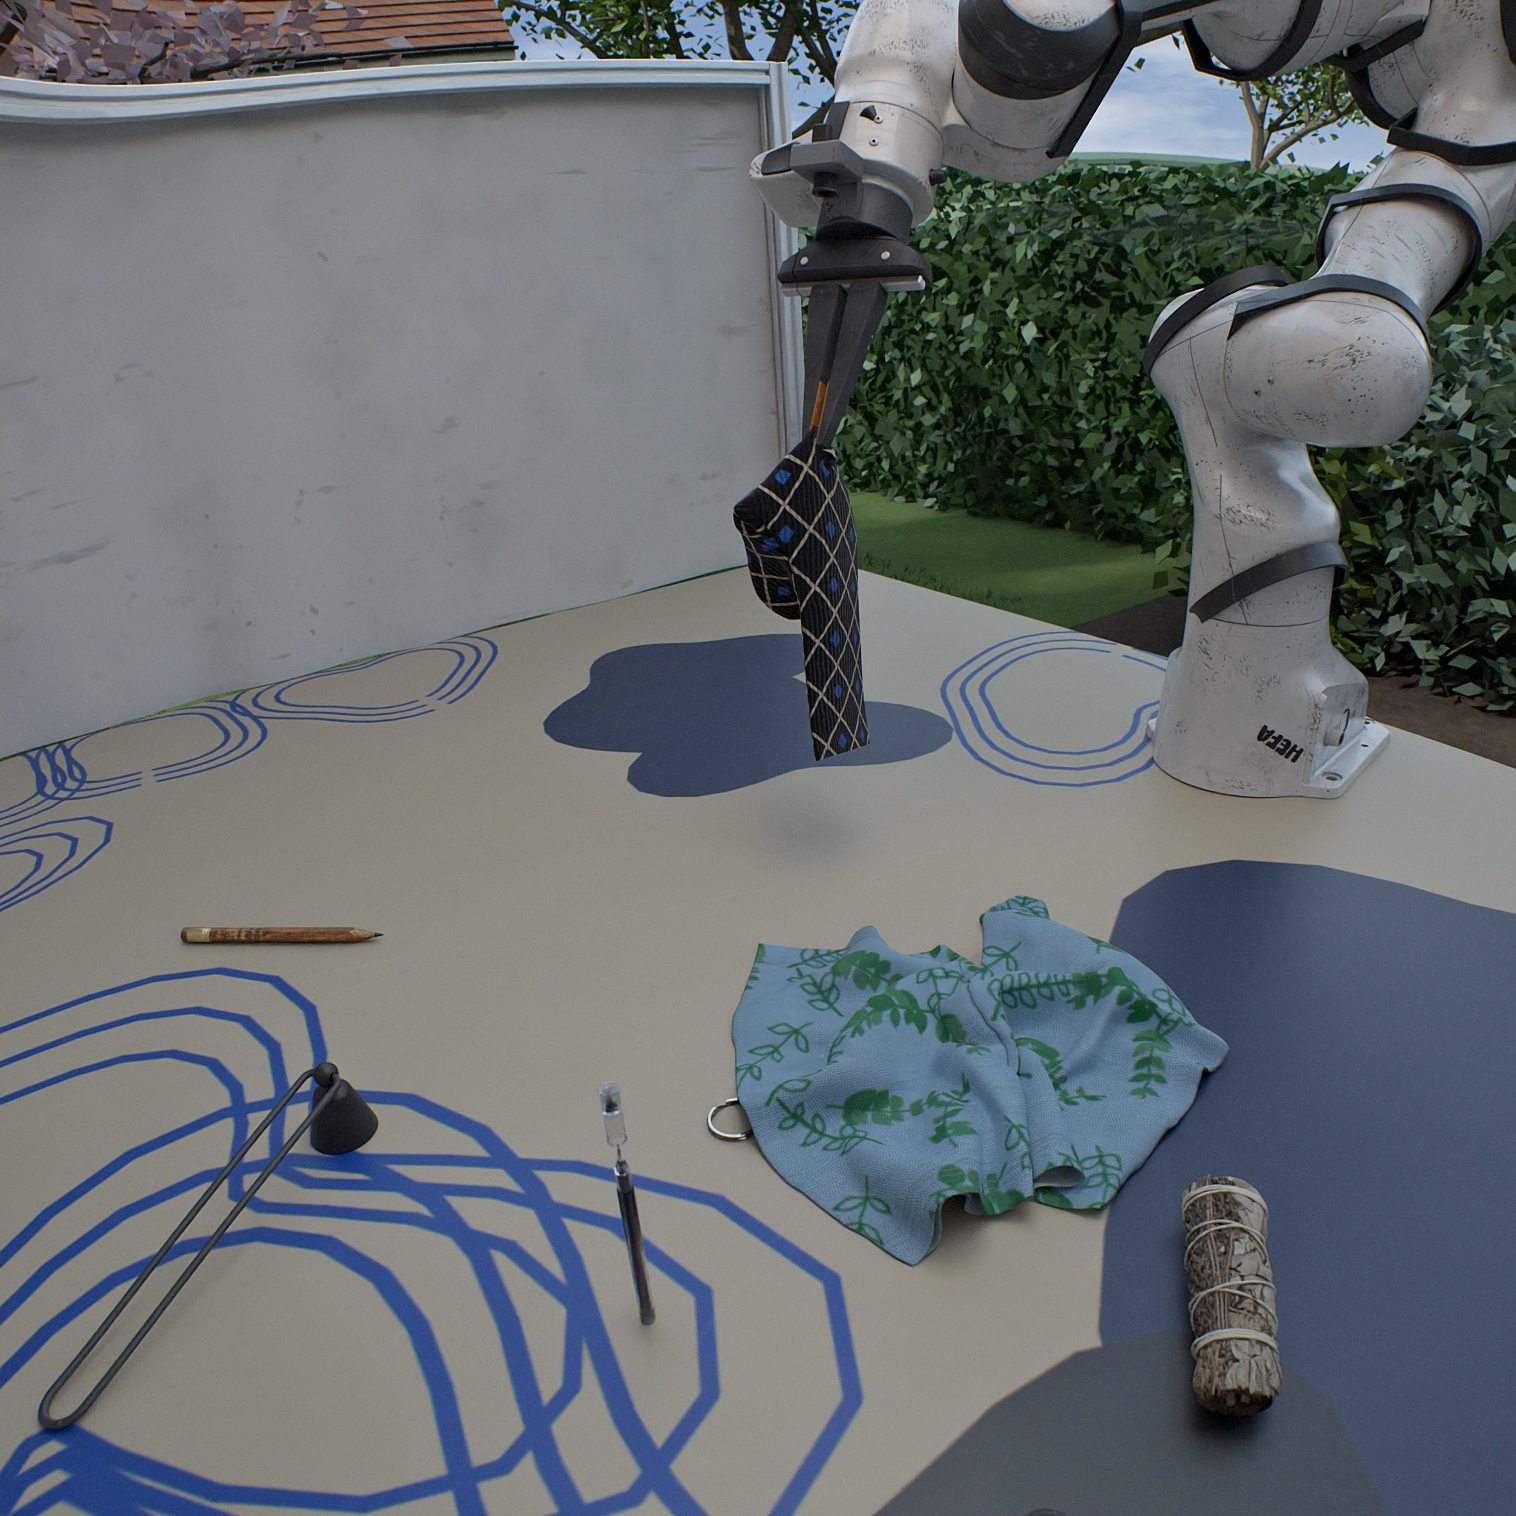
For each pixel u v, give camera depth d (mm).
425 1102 632
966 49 669
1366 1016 639
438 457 1335
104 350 1092
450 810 969
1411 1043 613
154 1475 418
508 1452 433
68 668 1172
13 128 972
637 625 1414
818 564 751
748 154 1434
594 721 1132
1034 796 919
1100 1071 613
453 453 1346
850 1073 593
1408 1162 532
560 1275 517
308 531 1279
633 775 1008
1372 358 690
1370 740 950
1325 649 872
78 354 1075
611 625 1421
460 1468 426
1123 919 749
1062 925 678
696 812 933
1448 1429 400
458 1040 680
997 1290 493
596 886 835
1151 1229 516
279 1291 512
